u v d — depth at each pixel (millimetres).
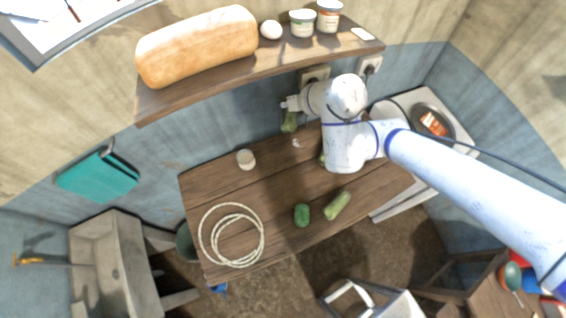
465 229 1109
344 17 485
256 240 703
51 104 299
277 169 833
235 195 783
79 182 461
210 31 288
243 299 1264
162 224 1261
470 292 626
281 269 1375
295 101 565
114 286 729
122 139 534
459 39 730
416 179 881
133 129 530
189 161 817
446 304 812
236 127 778
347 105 404
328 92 421
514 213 139
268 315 1207
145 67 276
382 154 471
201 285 1301
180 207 1155
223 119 706
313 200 776
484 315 536
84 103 362
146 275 768
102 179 508
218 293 1278
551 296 446
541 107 460
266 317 1199
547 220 102
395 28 621
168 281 1295
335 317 801
